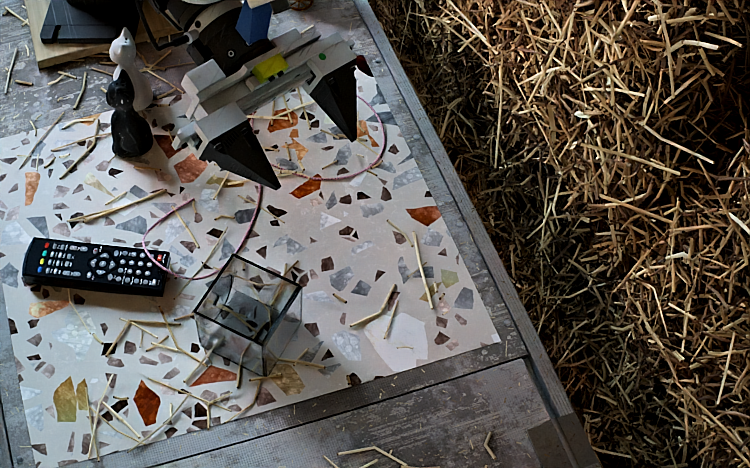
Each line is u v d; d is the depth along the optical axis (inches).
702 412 36.55
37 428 34.26
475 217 41.13
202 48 30.81
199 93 29.73
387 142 43.23
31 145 41.85
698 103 33.46
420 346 37.46
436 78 53.36
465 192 41.86
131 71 41.51
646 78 33.75
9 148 41.68
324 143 42.95
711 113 33.45
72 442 34.09
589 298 45.93
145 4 46.65
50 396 35.06
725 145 34.12
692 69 30.98
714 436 36.61
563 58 39.39
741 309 32.54
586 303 44.98
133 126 40.38
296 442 34.85
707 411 34.29
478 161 54.51
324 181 41.74
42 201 40.14
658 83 33.66
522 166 46.89
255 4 29.23
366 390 36.26
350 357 36.98
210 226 40.00
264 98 31.36
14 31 46.01
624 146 36.41
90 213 39.96
